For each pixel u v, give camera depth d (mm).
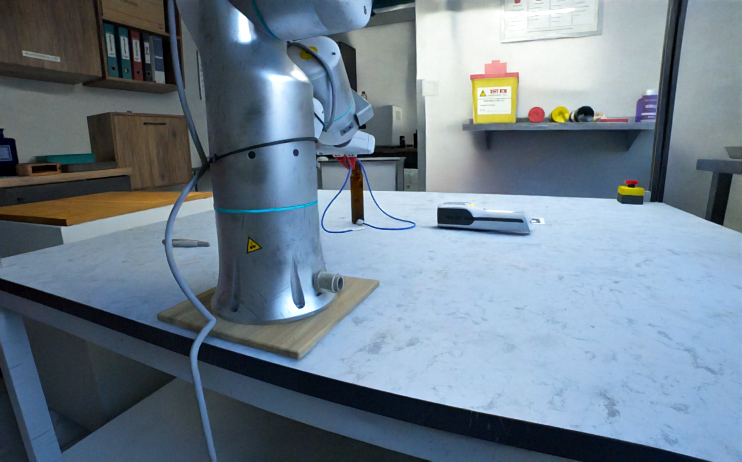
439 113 1936
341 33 5493
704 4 1377
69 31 1768
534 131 1761
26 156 1887
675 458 212
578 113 1470
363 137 786
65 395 1230
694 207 1534
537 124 1541
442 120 1938
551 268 566
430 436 296
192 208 1448
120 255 720
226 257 409
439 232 835
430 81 1910
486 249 687
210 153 398
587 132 1660
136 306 467
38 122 1926
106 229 1117
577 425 239
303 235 414
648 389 269
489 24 1734
